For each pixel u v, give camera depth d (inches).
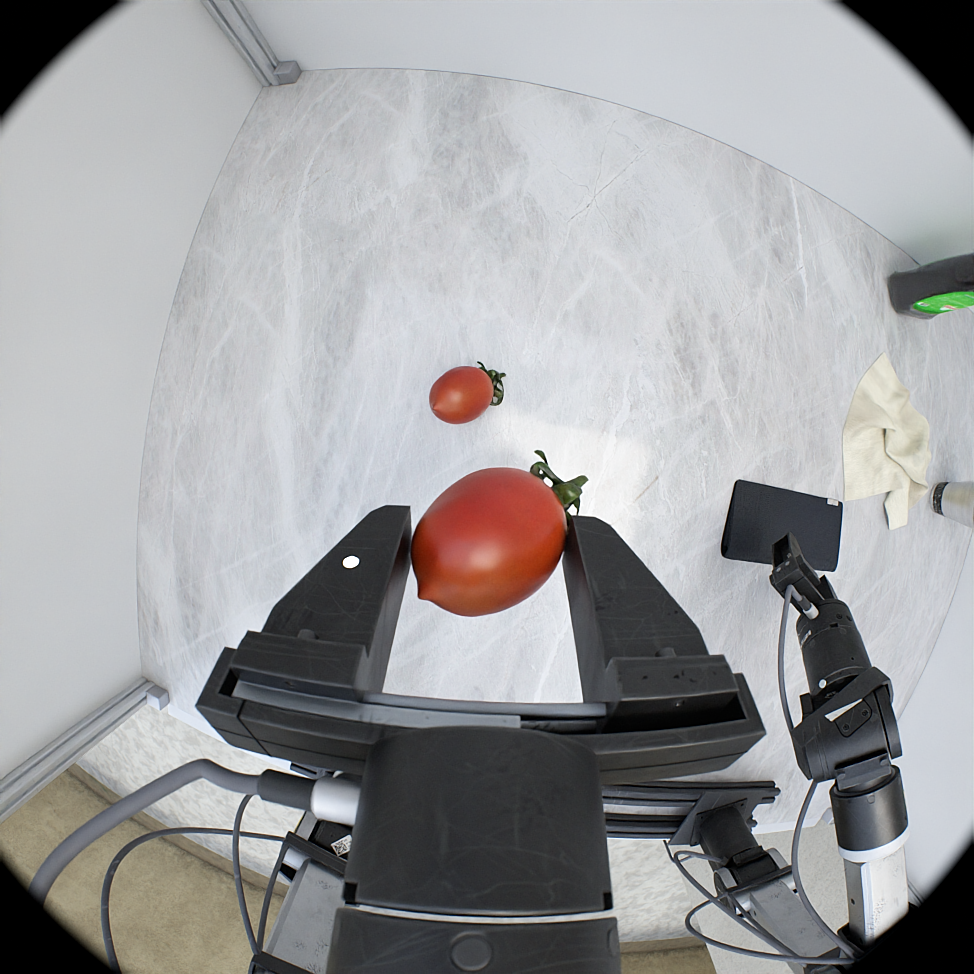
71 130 7.29
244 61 13.13
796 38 7.17
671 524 17.73
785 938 7.97
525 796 2.46
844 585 17.70
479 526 5.63
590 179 15.95
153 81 9.29
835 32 5.90
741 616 18.12
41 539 12.22
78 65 5.72
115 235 12.02
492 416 17.51
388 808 2.49
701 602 18.11
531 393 17.32
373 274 16.94
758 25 7.49
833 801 7.19
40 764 10.52
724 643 18.32
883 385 16.20
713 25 8.47
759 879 12.22
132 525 18.49
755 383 16.77
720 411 17.02
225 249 16.96
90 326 12.63
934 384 15.95
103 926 3.54
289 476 18.18
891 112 7.64
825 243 15.53
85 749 13.60
